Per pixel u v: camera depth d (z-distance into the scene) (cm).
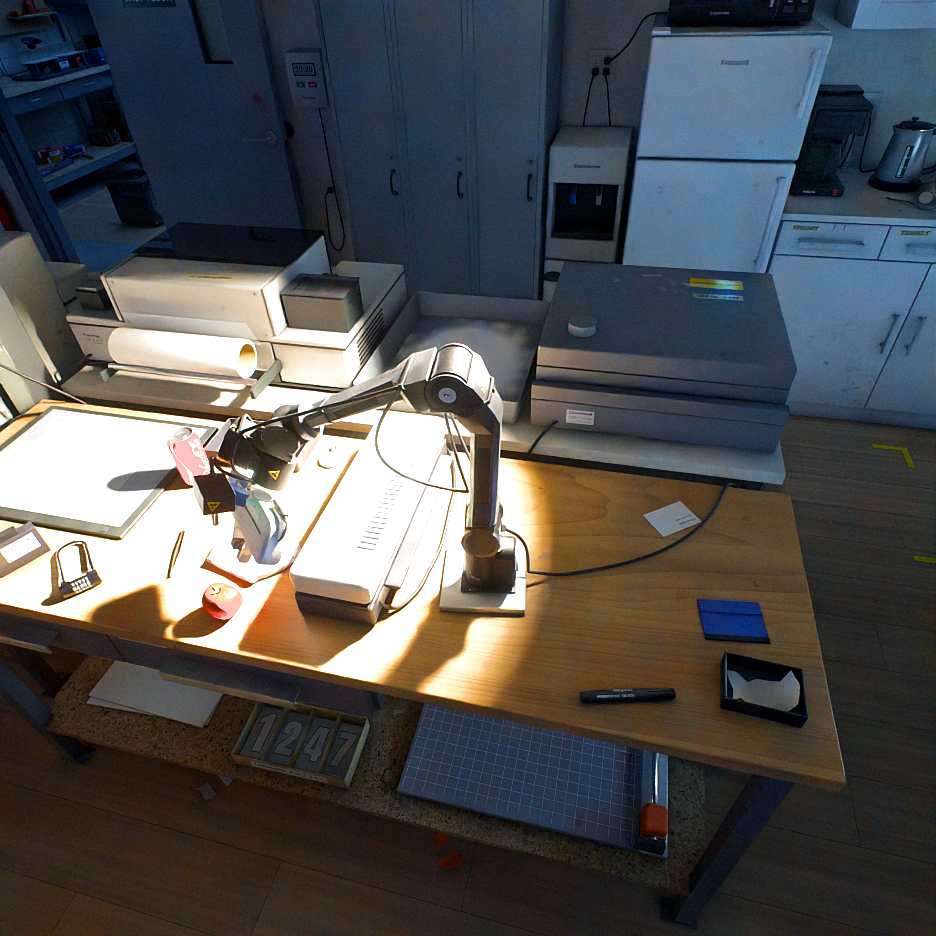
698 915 145.9
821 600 210.4
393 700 167.7
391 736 160.3
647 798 144.9
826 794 164.6
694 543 115.5
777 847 155.8
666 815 135.8
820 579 216.9
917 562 220.8
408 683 96.4
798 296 251.0
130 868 157.8
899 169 239.4
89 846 162.0
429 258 294.5
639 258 251.9
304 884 153.7
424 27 234.6
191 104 307.7
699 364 125.8
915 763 169.6
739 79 206.2
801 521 237.6
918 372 259.2
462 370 80.7
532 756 153.1
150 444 142.8
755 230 234.9
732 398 129.0
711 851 119.7
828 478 254.7
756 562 111.6
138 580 113.9
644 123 220.9
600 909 147.5
